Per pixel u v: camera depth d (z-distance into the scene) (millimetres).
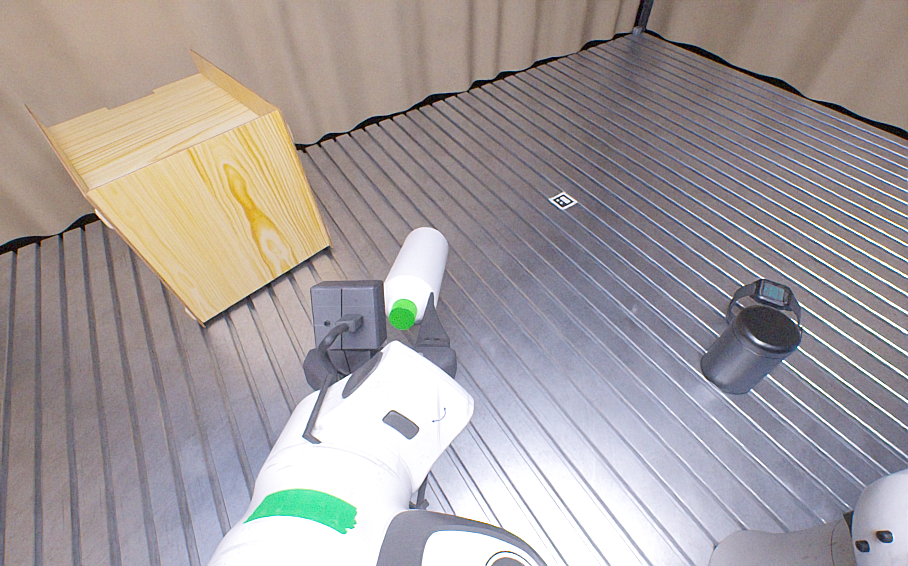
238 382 639
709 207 842
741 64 1194
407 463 247
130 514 529
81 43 713
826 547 332
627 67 1226
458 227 839
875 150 938
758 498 515
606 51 1302
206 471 559
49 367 667
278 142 623
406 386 234
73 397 633
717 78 1166
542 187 900
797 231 796
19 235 858
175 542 508
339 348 272
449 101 1141
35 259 821
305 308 737
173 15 756
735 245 785
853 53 986
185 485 549
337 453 222
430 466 251
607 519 507
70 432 606
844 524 330
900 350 633
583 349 652
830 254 754
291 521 188
